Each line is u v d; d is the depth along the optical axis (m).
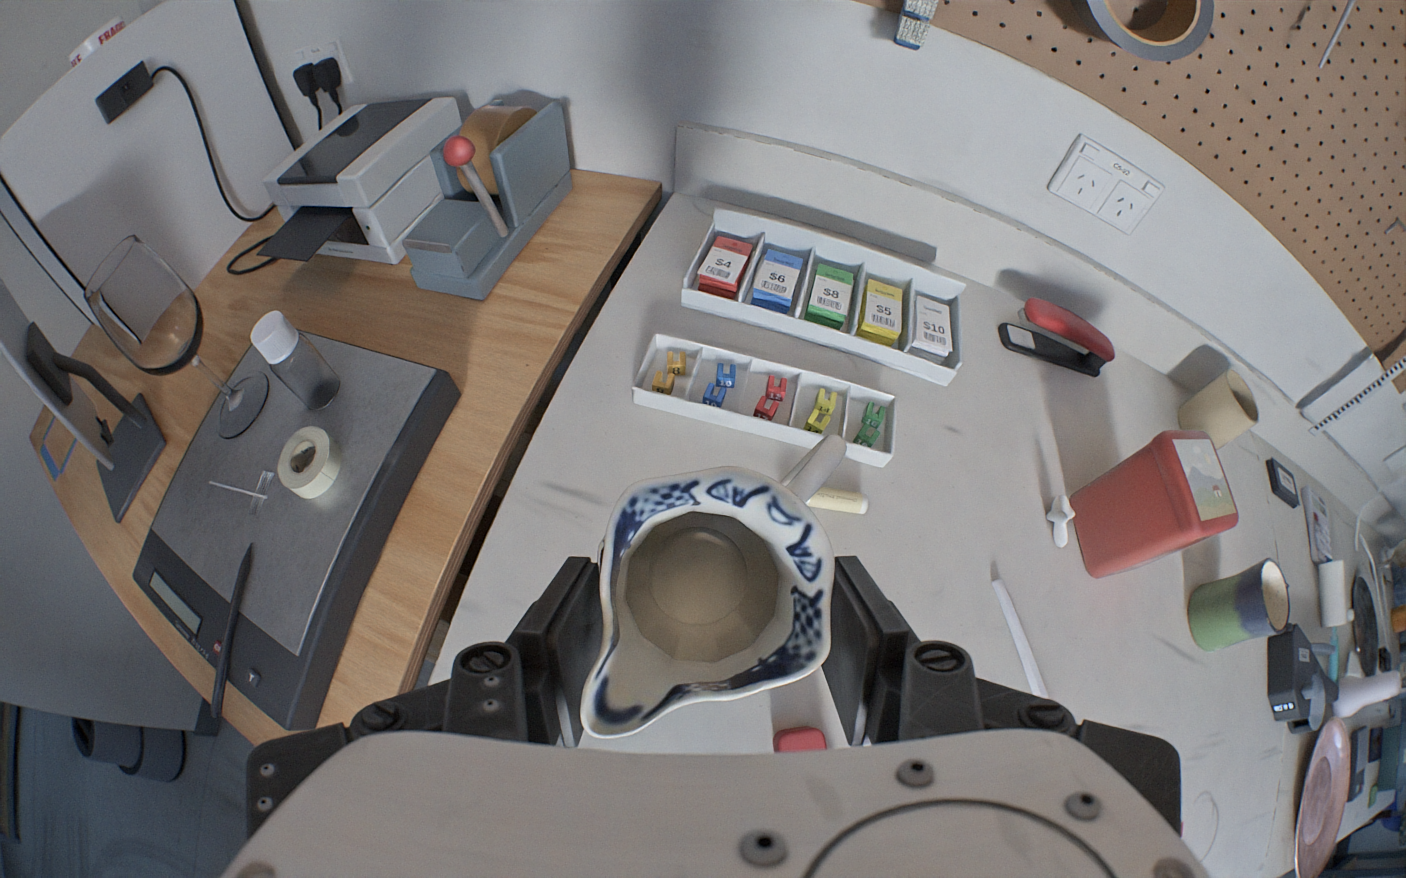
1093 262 0.426
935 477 0.387
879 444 0.392
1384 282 0.179
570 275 0.451
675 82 0.414
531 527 0.340
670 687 0.107
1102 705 0.306
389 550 0.319
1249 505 0.417
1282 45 0.114
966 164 0.405
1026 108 0.327
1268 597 0.278
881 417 0.386
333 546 0.275
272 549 0.266
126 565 0.260
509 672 0.072
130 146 0.220
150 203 0.293
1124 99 0.257
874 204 0.467
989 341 0.466
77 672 0.374
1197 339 0.423
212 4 0.211
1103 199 0.361
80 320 0.367
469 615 0.307
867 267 0.451
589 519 0.347
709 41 0.366
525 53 0.400
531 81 0.433
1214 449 0.274
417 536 0.327
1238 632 0.279
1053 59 0.261
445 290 0.422
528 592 0.319
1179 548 0.287
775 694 0.305
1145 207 0.342
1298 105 0.144
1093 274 0.430
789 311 0.443
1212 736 0.286
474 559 0.900
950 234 0.466
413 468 0.334
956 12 0.262
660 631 0.186
